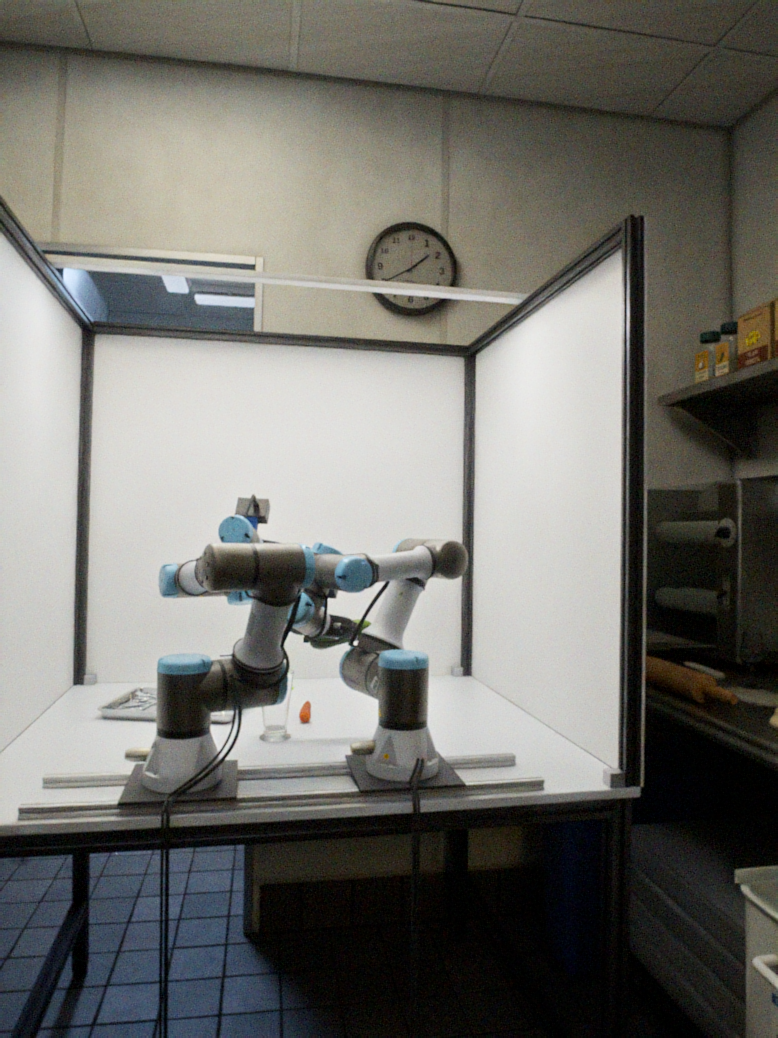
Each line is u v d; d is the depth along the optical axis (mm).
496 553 1973
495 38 2059
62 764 1296
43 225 2092
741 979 1407
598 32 2017
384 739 1202
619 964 1236
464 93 2319
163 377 2027
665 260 2430
